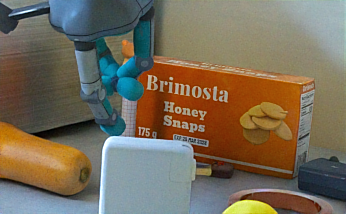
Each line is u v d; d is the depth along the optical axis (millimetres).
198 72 1041
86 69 812
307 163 986
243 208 708
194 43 1264
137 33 842
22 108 1056
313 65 1173
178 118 1061
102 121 852
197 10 1255
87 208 865
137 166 800
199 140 1053
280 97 1002
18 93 1046
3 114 1030
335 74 1158
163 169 800
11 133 919
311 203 884
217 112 1037
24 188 913
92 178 964
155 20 1294
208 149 1050
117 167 800
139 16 813
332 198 955
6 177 920
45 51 1074
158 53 1298
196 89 1045
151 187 804
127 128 1013
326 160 1005
